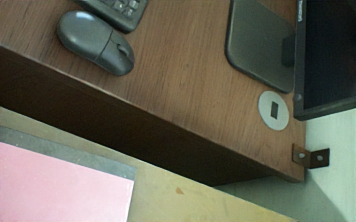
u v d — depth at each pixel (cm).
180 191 45.8
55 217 35.3
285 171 74.0
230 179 83.9
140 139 72.4
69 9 57.1
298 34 68.4
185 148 72.9
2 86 62.2
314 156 78.3
